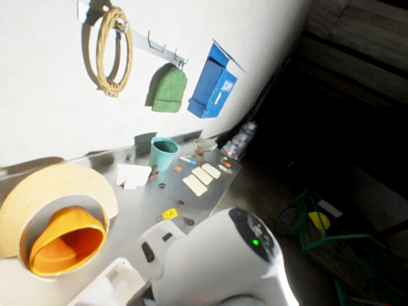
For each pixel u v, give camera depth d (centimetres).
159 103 65.6
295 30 206.7
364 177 412.3
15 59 30.8
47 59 34.4
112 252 44.0
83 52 38.8
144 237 21.9
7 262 34.0
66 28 33.8
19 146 40.2
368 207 344.2
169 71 60.8
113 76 48.6
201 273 15.2
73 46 36.6
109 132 61.1
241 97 195.7
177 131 109.0
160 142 83.8
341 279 136.9
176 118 96.6
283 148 742.5
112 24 35.8
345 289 169.3
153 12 46.4
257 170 360.5
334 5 175.6
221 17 72.2
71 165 47.4
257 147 534.4
